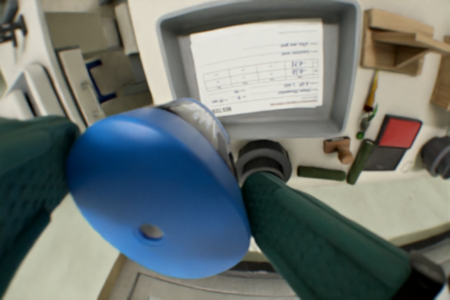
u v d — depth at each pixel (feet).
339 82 0.672
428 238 0.564
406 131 0.758
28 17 0.450
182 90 0.778
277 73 0.735
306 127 0.811
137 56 2.556
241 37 0.654
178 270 0.177
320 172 1.019
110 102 3.506
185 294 0.764
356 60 0.519
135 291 0.756
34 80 0.628
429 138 0.780
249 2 0.473
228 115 0.921
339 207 1.010
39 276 0.580
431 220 0.682
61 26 0.943
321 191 1.162
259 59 0.706
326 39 0.609
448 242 0.532
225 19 0.619
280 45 0.654
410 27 0.412
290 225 0.170
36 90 0.661
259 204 0.225
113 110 3.643
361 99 0.756
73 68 0.927
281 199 0.182
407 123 0.727
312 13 0.549
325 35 0.599
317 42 0.615
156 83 0.855
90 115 1.175
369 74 0.667
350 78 0.577
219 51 0.703
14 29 0.406
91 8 2.079
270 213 0.202
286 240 0.167
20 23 0.429
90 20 1.286
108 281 0.717
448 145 0.601
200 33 0.660
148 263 0.168
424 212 0.754
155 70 0.808
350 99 0.621
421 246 0.551
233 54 0.706
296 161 1.071
